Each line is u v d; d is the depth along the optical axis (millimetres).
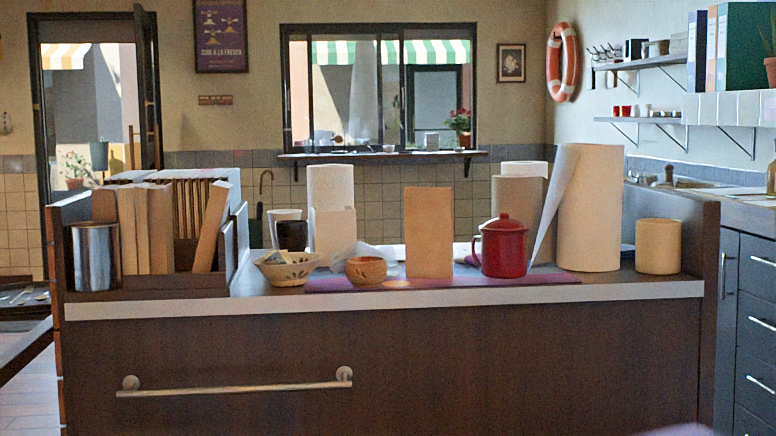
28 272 6789
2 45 6562
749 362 2904
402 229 7030
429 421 1760
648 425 1807
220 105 6772
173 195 1860
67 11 6577
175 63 6700
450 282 1775
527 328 1756
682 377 1801
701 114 3232
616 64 4712
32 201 6725
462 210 7058
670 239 1813
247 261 2088
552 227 1988
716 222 1762
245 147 6830
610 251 1878
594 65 5779
